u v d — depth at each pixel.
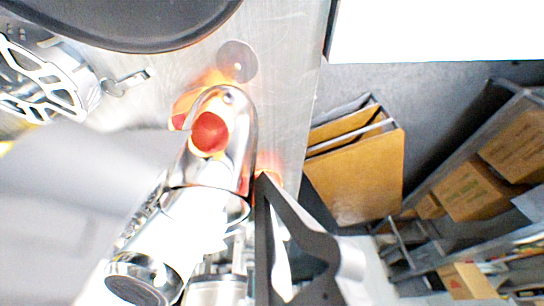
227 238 0.765
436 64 1.166
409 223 2.737
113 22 0.207
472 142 1.374
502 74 1.237
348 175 1.263
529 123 1.155
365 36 0.228
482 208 1.452
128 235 0.290
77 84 0.227
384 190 1.440
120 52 0.216
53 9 0.196
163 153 0.058
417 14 0.214
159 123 0.319
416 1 0.205
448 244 1.709
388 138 1.014
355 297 0.066
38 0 0.191
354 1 0.202
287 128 0.340
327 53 0.252
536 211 1.052
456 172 1.619
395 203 1.619
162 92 0.277
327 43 0.251
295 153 0.392
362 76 1.202
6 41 0.184
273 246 0.100
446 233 2.222
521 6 0.213
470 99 1.374
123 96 0.279
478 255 1.430
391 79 1.227
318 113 1.404
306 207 2.581
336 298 0.063
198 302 0.650
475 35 0.233
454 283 1.616
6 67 0.241
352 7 0.206
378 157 1.133
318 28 0.225
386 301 2.559
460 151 1.449
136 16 0.204
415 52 0.245
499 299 1.727
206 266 0.884
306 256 4.614
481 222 1.846
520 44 0.244
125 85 0.256
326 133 1.341
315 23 0.221
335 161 1.143
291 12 0.212
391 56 0.248
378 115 1.242
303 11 0.212
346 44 0.234
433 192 1.844
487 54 0.251
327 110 1.387
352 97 1.315
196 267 0.735
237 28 0.221
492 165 1.366
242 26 0.220
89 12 0.200
